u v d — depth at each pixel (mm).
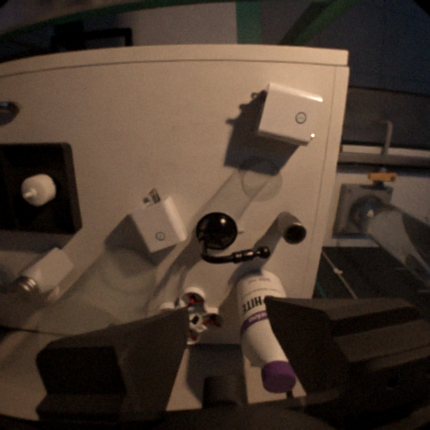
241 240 381
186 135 327
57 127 327
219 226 356
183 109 316
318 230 371
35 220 376
